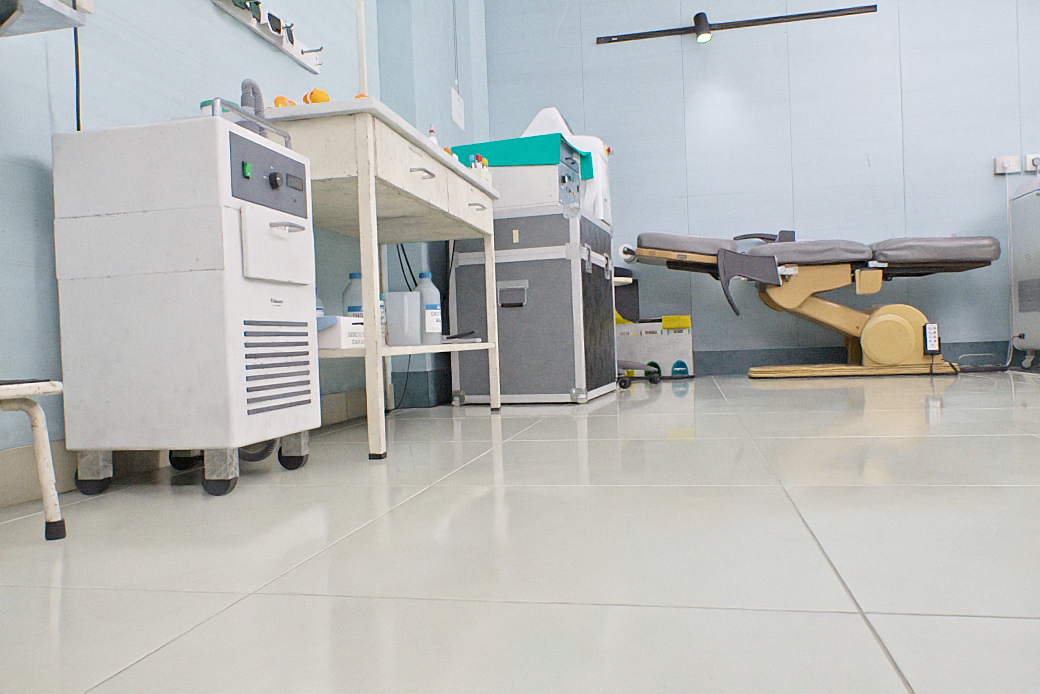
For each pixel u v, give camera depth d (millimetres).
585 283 3106
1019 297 3998
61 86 1527
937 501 1125
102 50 1640
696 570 842
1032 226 3835
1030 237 3862
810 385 3538
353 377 2818
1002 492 1168
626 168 4812
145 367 1385
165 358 1376
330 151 1769
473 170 2755
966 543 905
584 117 4858
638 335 4493
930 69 4446
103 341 1402
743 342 4690
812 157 4587
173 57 1871
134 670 634
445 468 1596
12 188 1407
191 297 1363
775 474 1387
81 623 751
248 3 2179
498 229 3093
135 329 1388
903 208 4491
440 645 661
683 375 4439
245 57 2185
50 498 1102
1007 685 548
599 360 3326
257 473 1626
